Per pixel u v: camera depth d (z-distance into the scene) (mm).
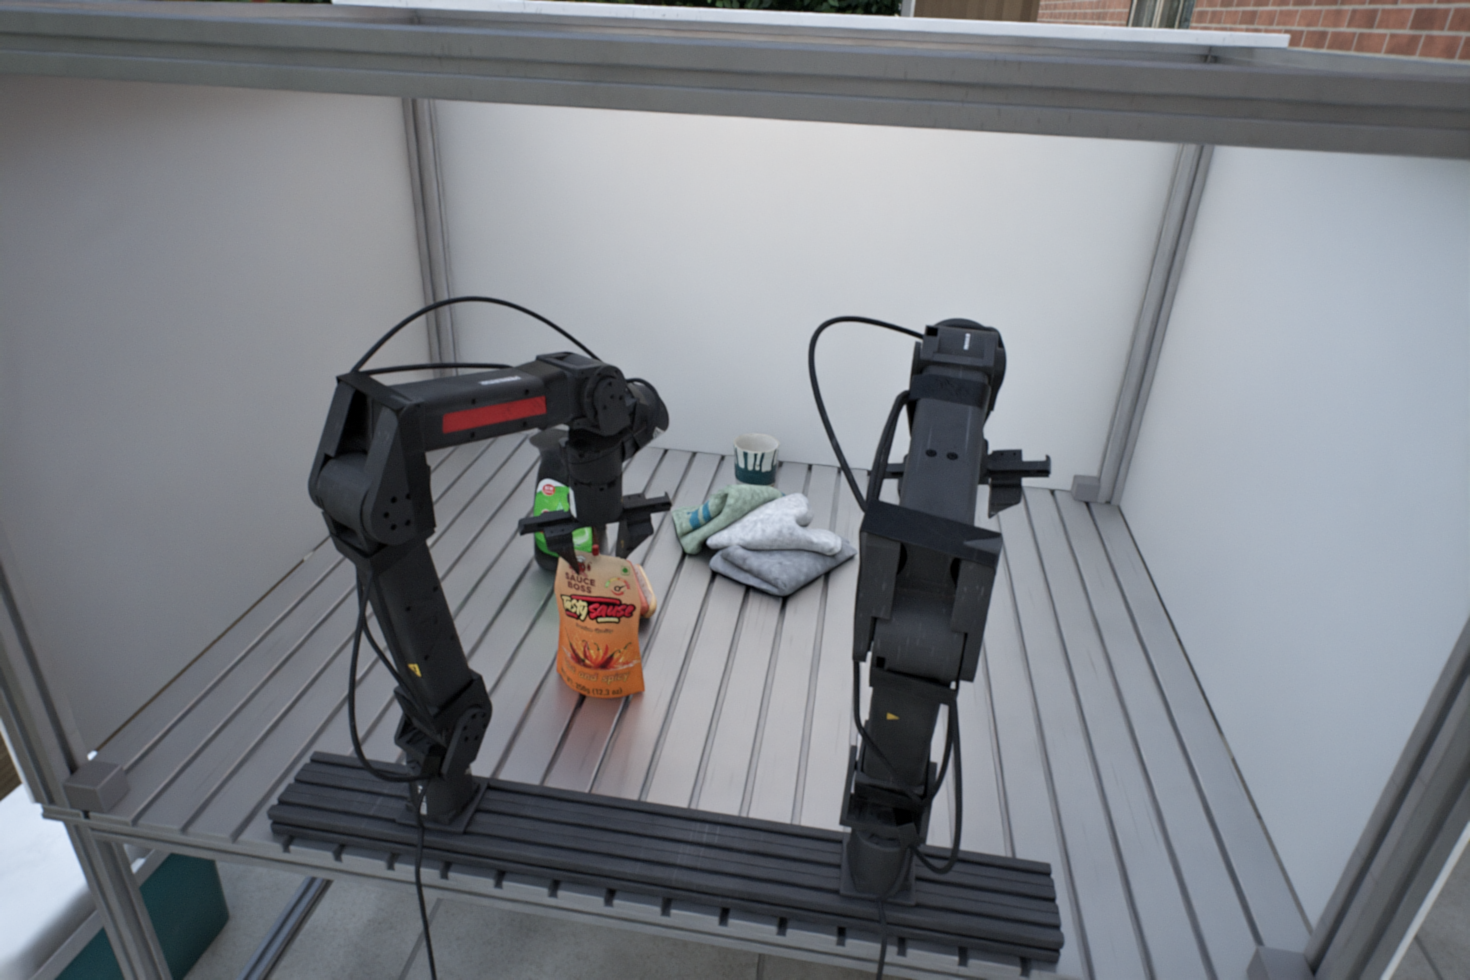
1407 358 842
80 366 966
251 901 1696
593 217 1626
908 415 740
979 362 741
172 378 1098
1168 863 960
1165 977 844
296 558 1390
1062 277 1546
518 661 1210
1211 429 1282
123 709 1078
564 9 1283
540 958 1618
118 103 978
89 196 954
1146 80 514
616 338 1721
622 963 1615
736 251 1613
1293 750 968
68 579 980
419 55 578
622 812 952
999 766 1091
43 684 920
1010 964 850
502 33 556
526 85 567
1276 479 1073
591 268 1669
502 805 954
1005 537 1551
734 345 1691
